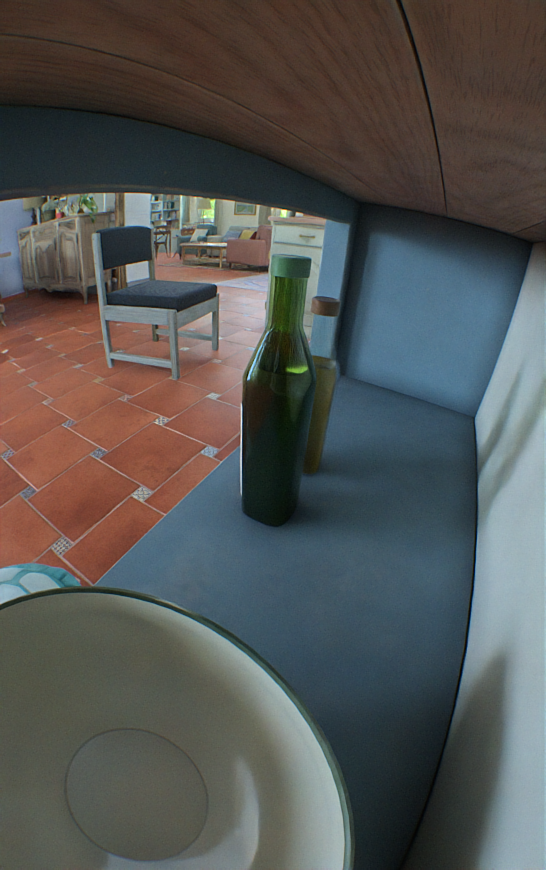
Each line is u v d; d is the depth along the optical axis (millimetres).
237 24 52
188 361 1943
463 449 555
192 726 182
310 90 105
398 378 703
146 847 102
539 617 174
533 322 391
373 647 268
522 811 73
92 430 1289
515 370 441
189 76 88
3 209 2855
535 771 88
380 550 365
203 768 162
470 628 281
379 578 333
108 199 2849
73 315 2784
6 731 126
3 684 142
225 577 319
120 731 174
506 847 60
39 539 817
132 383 1661
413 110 109
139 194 2850
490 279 513
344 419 594
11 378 1630
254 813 130
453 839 94
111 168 141
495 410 506
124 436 1280
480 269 512
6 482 970
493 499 379
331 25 51
